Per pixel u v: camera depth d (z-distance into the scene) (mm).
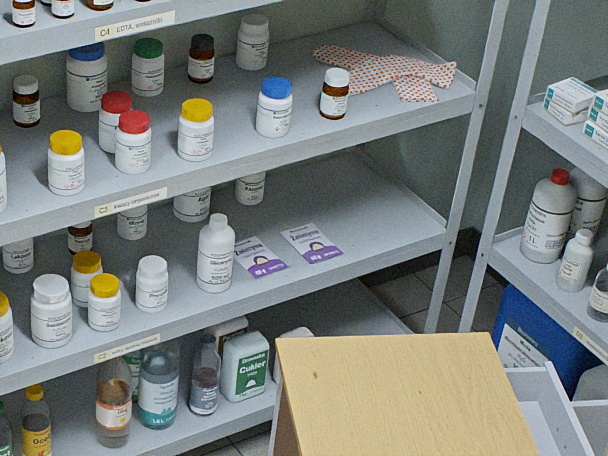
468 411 2286
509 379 2415
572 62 3010
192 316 2594
